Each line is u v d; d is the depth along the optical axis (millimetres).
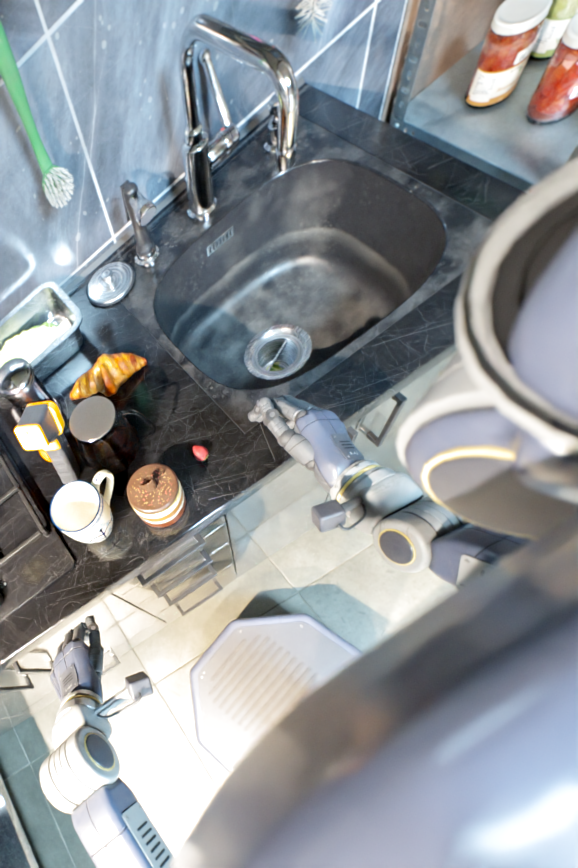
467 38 914
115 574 724
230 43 531
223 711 1192
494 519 196
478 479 181
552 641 70
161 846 403
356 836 70
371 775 74
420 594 1289
